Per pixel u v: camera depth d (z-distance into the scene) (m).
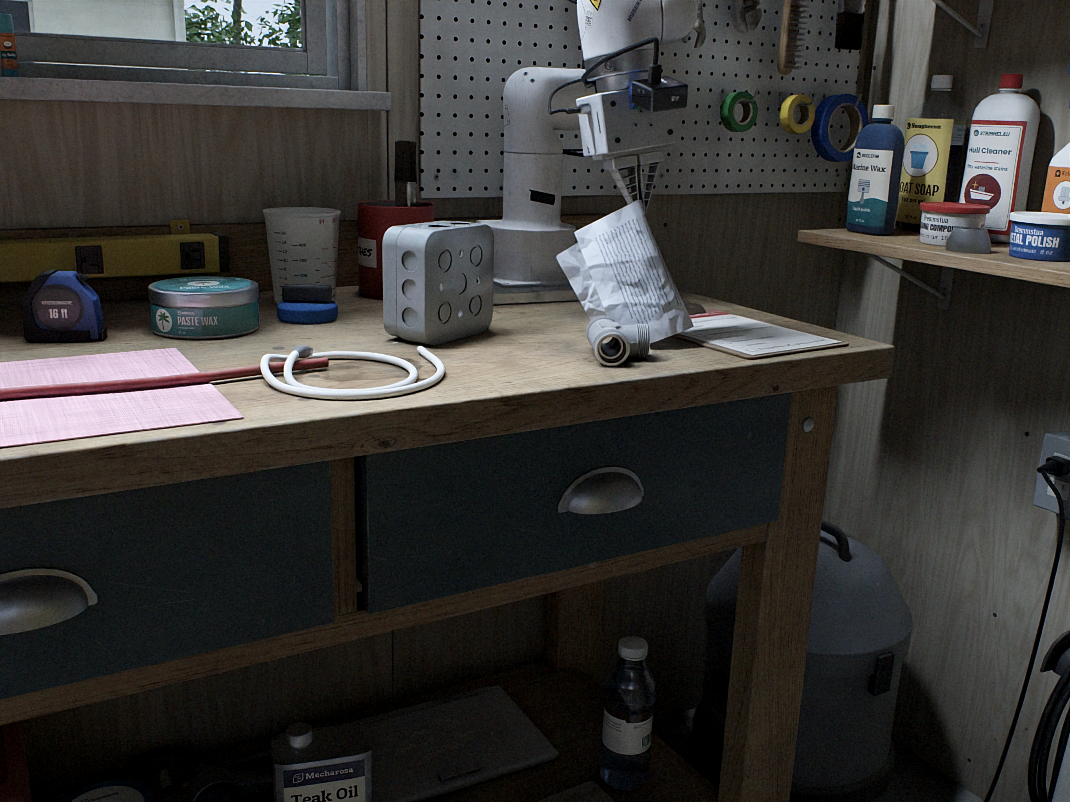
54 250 1.173
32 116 1.180
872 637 1.597
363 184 1.402
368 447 0.840
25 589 0.748
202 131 1.278
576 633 1.679
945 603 1.798
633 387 0.966
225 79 1.303
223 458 0.779
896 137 1.560
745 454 1.114
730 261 1.775
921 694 1.868
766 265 1.820
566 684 1.642
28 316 1.019
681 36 1.055
